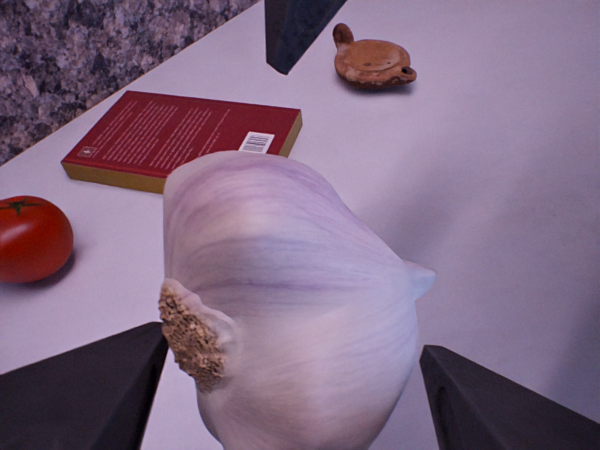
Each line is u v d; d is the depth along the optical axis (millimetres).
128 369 77
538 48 483
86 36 437
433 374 97
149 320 303
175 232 83
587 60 462
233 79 487
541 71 455
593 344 270
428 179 368
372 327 78
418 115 423
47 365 76
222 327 80
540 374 261
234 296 78
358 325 77
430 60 482
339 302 78
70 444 57
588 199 343
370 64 451
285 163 84
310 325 77
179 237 82
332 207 85
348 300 79
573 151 377
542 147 383
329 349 75
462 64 473
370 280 82
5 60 389
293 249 75
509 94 434
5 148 418
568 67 456
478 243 324
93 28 440
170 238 86
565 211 337
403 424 249
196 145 388
